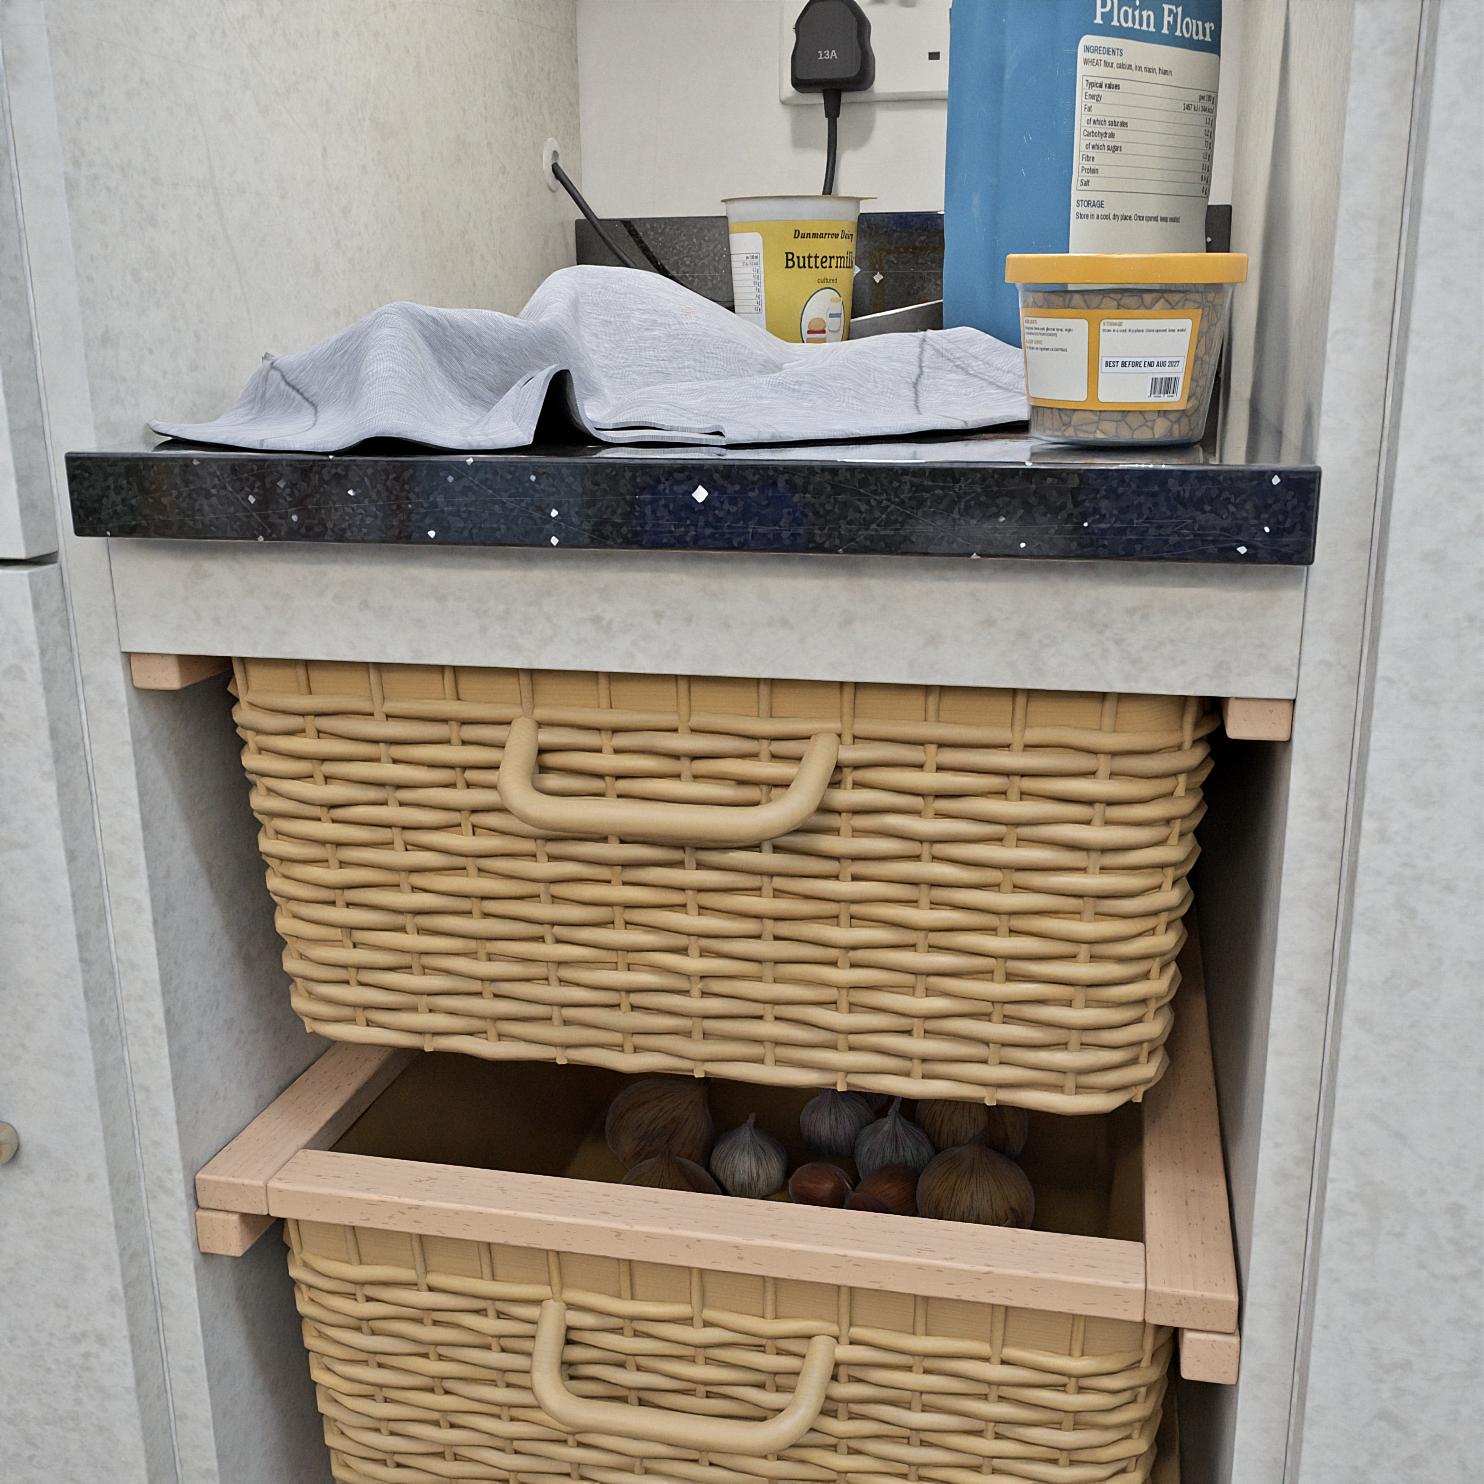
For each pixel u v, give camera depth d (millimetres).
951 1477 627
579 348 644
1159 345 509
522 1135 927
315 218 721
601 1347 644
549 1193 641
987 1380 606
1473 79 433
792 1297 620
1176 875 563
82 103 558
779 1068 603
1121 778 541
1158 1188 640
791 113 1027
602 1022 611
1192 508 479
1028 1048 580
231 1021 685
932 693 541
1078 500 485
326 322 736
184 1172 655
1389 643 476
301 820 615
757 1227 616
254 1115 708
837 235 785
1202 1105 705
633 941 596
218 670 624
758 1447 594
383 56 778
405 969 629
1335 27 494
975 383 649
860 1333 616
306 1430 771
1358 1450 549
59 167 550
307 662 593
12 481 563
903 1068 592
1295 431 550
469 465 525
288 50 691
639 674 566
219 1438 693
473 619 561
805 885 575
